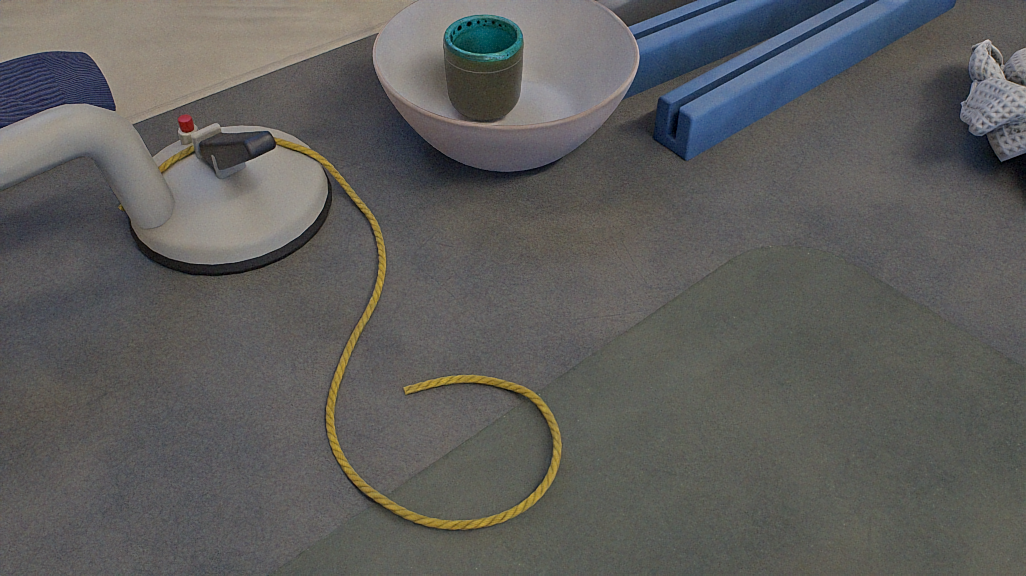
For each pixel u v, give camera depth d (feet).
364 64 2.318
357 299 1.802
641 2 2.353
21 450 1.572
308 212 1.886
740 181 2.031
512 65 2.017
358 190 2.009
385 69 2.019
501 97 2.055
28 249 1.890
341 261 1.869
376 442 1.587
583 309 1.786
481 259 1.873
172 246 1.818
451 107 2.155
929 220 1.952
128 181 1.736
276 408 1.632
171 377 1.676
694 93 2.060
